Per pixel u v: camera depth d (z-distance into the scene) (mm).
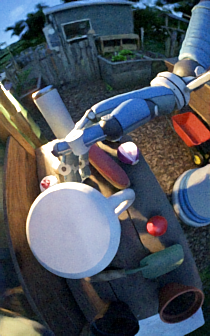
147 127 1584
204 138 1108
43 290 180
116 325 148
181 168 1271
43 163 484
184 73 177
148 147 1441
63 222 160
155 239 314
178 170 1266
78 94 2181
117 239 147
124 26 2334
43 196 181
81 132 182
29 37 10972
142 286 249
